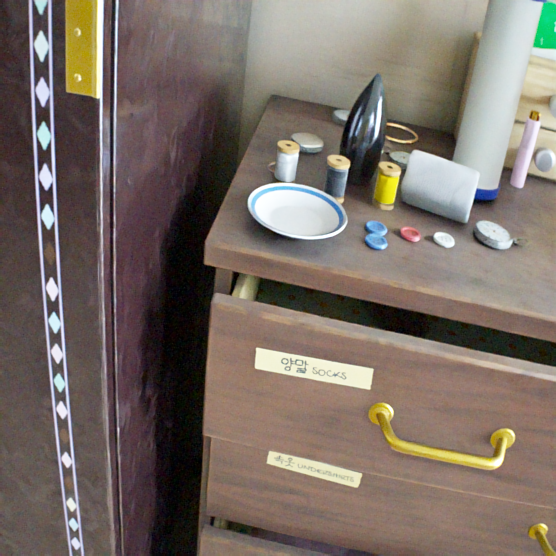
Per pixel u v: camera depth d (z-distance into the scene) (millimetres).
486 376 553
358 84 987
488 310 594
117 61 419
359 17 940
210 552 770
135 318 575
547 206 808
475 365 549
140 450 672
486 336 815
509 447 585
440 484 619
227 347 583
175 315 755
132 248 531
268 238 631
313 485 722
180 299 770
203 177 794
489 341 807
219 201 948
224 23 762
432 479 617
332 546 896
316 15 949
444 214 722
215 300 567
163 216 621
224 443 714
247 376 594
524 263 668
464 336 808
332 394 588
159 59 517
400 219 708
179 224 699
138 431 650
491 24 694
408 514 721
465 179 695
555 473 591
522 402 559
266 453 711
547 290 628
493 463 549
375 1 926
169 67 552
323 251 626
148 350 644
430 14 921
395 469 618
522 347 806
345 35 956
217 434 634
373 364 566
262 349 577
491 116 727
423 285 601
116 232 480
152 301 630
